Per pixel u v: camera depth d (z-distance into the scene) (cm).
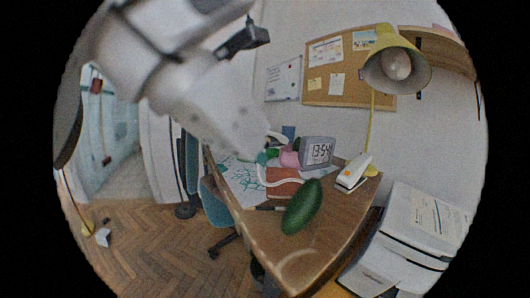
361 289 7.7
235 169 31.5
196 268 43.4
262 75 103.1
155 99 5.8
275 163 38.2
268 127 13.3
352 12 32.9
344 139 50.1
